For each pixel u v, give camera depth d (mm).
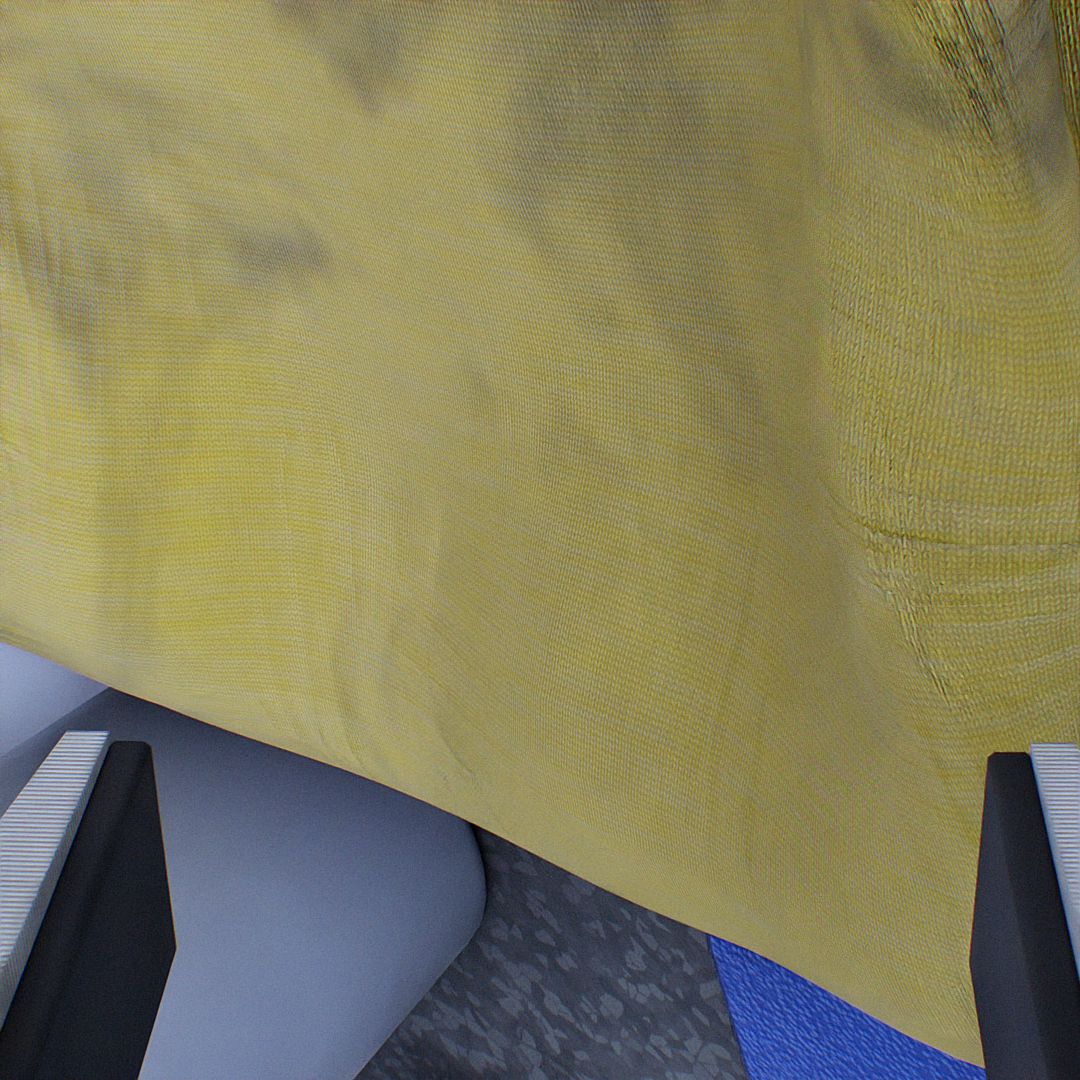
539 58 278
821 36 214
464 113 293
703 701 305
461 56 287
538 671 327
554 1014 481
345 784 433
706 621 304
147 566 379
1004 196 194
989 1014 105
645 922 432
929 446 220
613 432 311
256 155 334
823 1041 390
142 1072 394
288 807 425
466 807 376
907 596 231
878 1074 384
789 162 258
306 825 425
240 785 424
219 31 323
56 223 368
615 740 317
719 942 396
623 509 312
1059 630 232
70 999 95
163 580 380
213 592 381
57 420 376
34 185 368
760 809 296
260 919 415
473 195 303
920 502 224
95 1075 99
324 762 402
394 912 435
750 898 304
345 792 432
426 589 358
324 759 401
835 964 289
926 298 210
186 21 326
